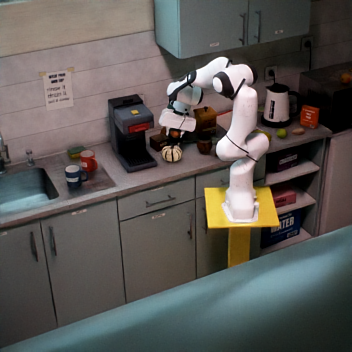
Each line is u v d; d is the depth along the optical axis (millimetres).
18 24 2976
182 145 3442
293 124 3629
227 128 3598
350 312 81
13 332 3203
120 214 3156
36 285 3127
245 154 2825
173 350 77
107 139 3499
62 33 3096
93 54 3217
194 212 3381
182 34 3054
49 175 3198
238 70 2695
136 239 3284
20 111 3183
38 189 3325
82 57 3197
